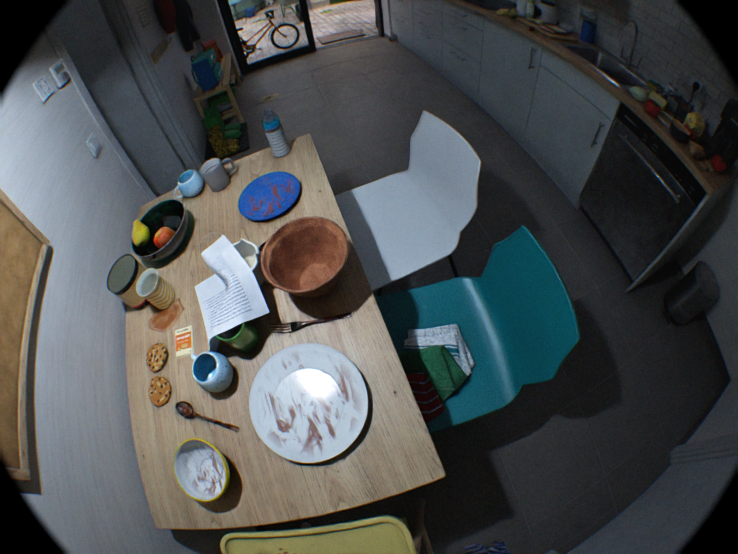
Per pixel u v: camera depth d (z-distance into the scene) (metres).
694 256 1.268
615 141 1.191
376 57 3.016
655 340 1.305
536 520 1.000
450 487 1.148
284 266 0.786
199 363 0.685
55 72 0.479
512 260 0.880
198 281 0.856
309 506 0.556
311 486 0.579
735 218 0.852
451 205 1.178
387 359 0.707
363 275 0.815
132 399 0.689
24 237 0.423
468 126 2.238
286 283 0.768
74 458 0.401
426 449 0.602
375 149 2.167
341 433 0.624
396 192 1.333
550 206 1.806
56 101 0.534
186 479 0.555
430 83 2.615
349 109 2.470
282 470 0.599
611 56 1.244
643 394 1.182
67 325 0.561
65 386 0.480
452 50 2.228
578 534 0.905
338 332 0.748
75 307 0.615
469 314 1.051
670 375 1.186
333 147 2.223
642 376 1.231
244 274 0.718
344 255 0.714
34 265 0.455
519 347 0.909
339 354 0.700
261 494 0.571
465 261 1.671
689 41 0.662
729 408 0.763
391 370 0.694
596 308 1.457
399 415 0.644
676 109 0.901
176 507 0.543
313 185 0.989
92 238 0.764
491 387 0.919
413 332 1.017
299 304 0.792
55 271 0.553
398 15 2.740
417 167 1.279
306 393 0.678
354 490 0.571
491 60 1.843
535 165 1.991
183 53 2.032
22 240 0.414
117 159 0.982
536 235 1.711
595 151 1.361
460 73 2.308
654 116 0.885
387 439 0.621
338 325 0.757
